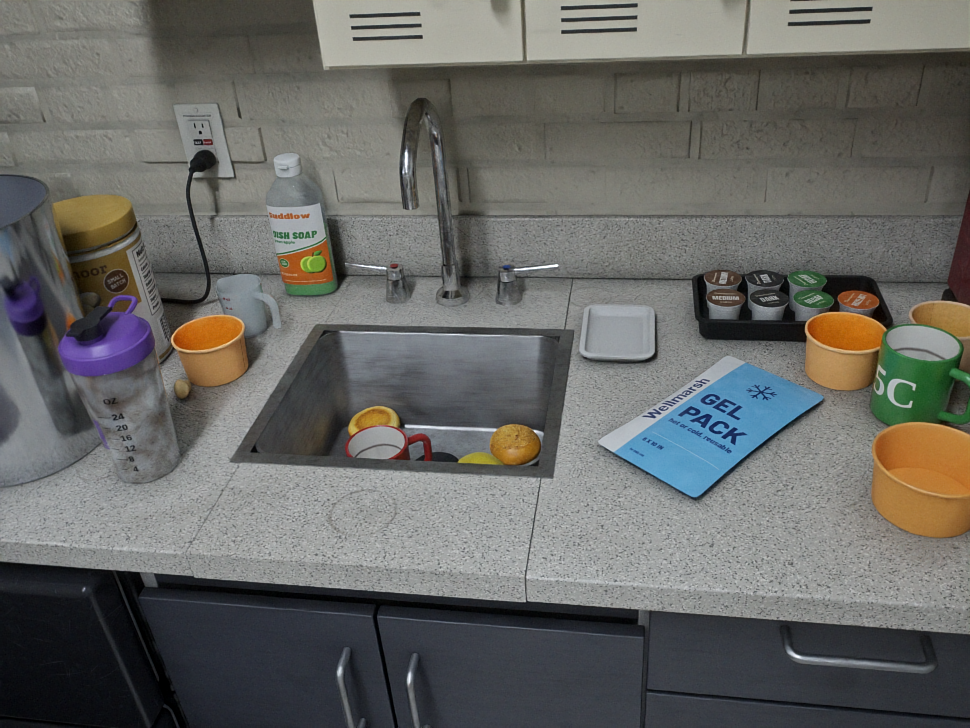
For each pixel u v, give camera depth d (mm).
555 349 1203
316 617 977
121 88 1324
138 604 1040
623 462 975
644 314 1232
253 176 1368
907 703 903
